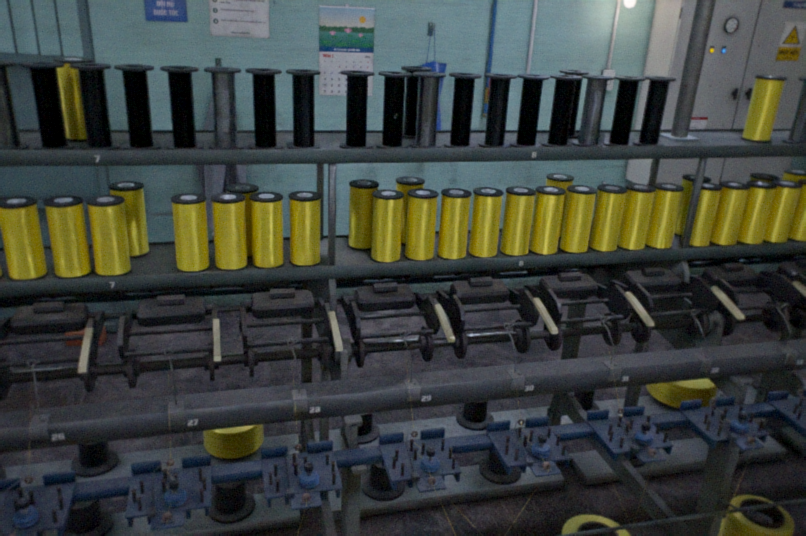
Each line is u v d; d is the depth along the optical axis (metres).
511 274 2.595
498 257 1.899
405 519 2.557
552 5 3.994
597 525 2.097
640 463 2.841
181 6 3.518
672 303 2.091
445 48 3.930
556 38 4.072
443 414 3.204
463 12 3.882
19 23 3.377
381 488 2.593
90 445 2.622
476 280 1.828
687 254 2.030
